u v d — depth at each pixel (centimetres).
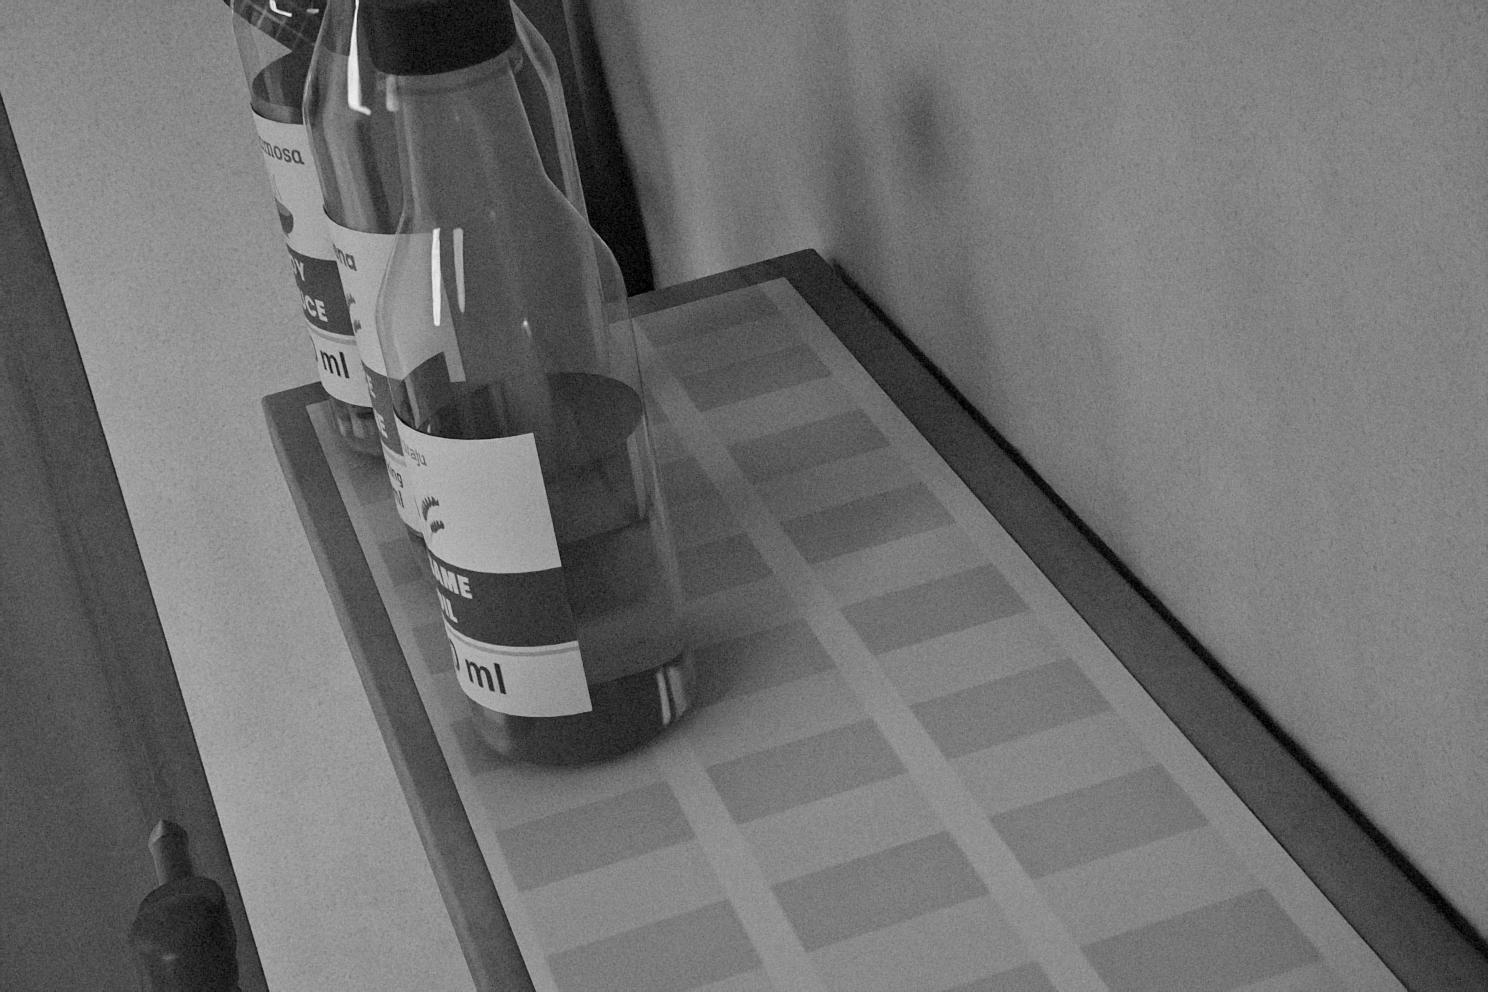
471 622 65.0
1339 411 56.5
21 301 124.9
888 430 79.5
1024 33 68.3
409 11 58.7
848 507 75.9
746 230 103.4
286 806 139.8
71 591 138.4
